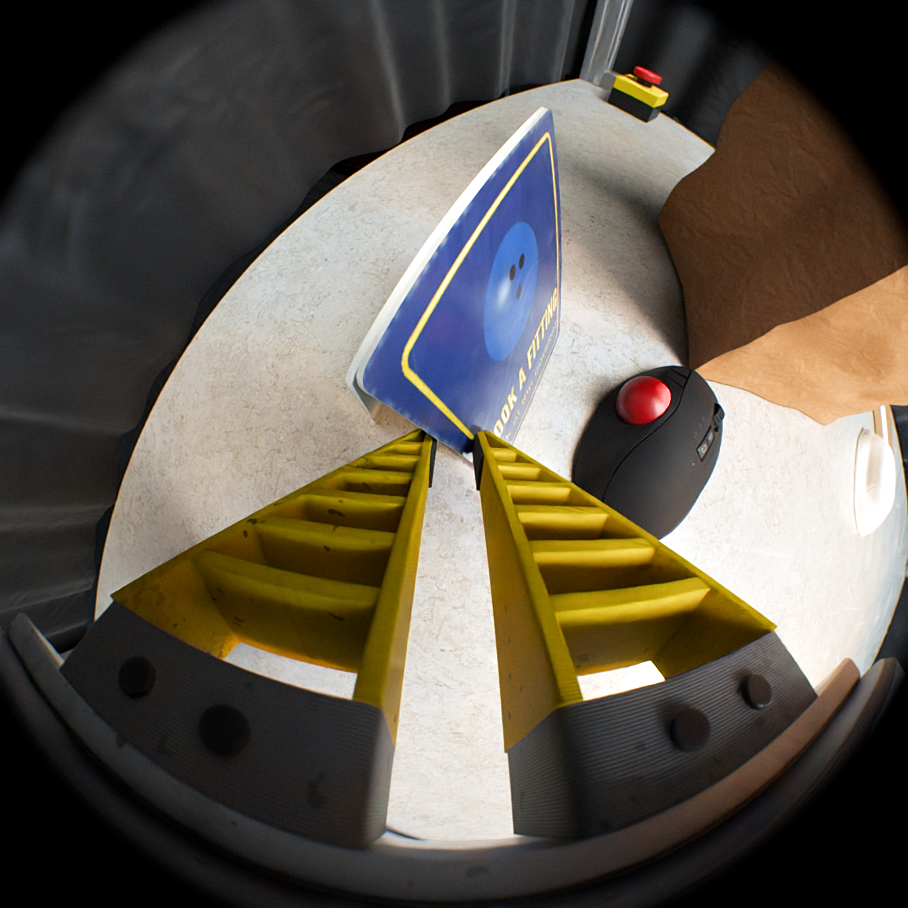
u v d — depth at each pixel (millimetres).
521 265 74
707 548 154
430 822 140
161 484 179
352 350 177
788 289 70
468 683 156
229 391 181
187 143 73
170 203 103
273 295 185
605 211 179
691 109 157
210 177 108
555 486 61
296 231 190
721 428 132
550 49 140
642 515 127
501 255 61
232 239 170
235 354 183
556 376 170
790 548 145
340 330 179
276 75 77
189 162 86
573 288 174
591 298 173
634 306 171
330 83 108
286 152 145
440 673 158
